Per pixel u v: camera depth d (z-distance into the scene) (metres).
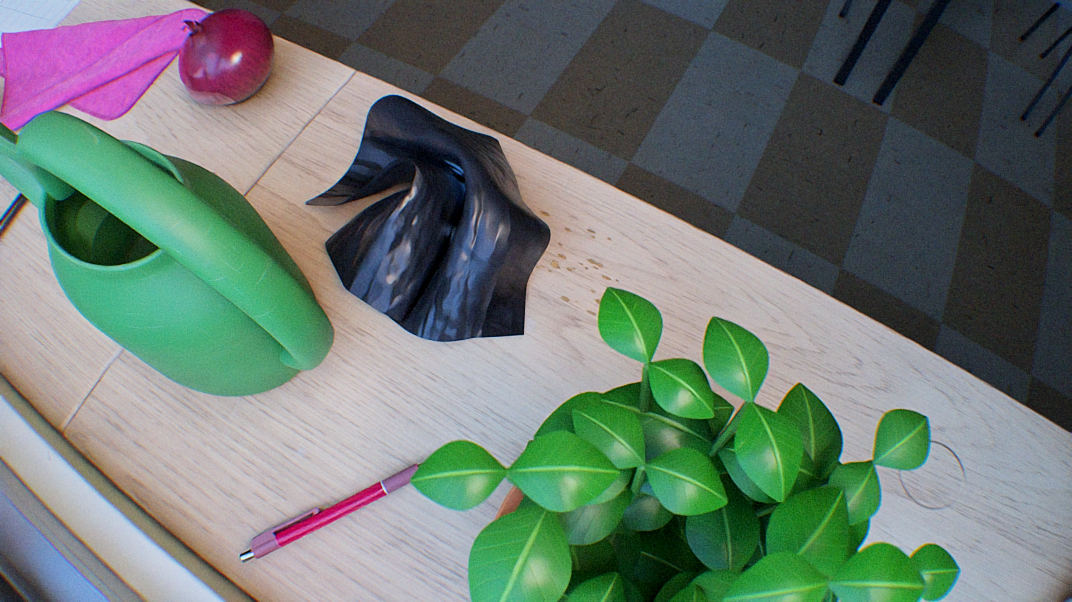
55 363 0.386
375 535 0.348
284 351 0.347
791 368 0.393
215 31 0.423
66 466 0.328
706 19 1.853
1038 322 1.442
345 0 1.871
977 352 1.406
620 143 1.640
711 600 0.151
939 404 0.382
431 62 1.755
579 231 0.432
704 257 0.425
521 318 0.403
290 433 0.372
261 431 0.372
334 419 0.376
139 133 0.468
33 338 0.393
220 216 0.241
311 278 0.415
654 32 1.820
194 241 0.232
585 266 0.421
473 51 1.774
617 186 1.583
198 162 0.455
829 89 1.747
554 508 0.141
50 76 0.494
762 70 1.768
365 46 1.783
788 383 0.389
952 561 0.170
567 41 1.796
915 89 1.766
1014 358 1.399
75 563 0.278
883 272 1.495
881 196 1.591
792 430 0.160
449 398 0.383
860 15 1.899
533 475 0.143
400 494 0.358
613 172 1.601
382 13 1.843
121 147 0.224
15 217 0.435
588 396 0.198
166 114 0.476
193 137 0.465
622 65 1.759
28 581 0.279
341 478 0.361
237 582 0.334
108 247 0.364
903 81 1.778
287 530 0.340
